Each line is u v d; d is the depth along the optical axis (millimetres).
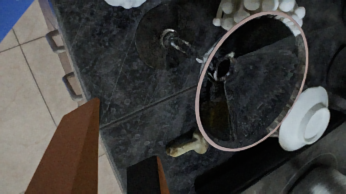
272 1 298
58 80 1145
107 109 349
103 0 296
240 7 352
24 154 1190
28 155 1201
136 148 394
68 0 279
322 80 556
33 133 1176
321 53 520
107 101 345
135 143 390
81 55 308
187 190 482
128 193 128
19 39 1012
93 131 95
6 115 1092
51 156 91
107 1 275
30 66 1069
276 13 208
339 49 546
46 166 87
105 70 328
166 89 380
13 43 1006
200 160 468
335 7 490
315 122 448
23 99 1103
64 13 282
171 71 373
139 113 375
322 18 483
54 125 1210
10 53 1014
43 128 1190
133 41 331
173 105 396
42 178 83
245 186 462
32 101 1124
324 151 545
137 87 358
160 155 421
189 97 405
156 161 133
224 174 487
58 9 278
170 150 409
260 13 201
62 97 1181
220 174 509
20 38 1012
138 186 128
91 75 322
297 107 424
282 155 499
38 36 1042
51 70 1115
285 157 495
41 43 1057
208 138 224
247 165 494
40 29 1035
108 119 355
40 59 1078
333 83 544
